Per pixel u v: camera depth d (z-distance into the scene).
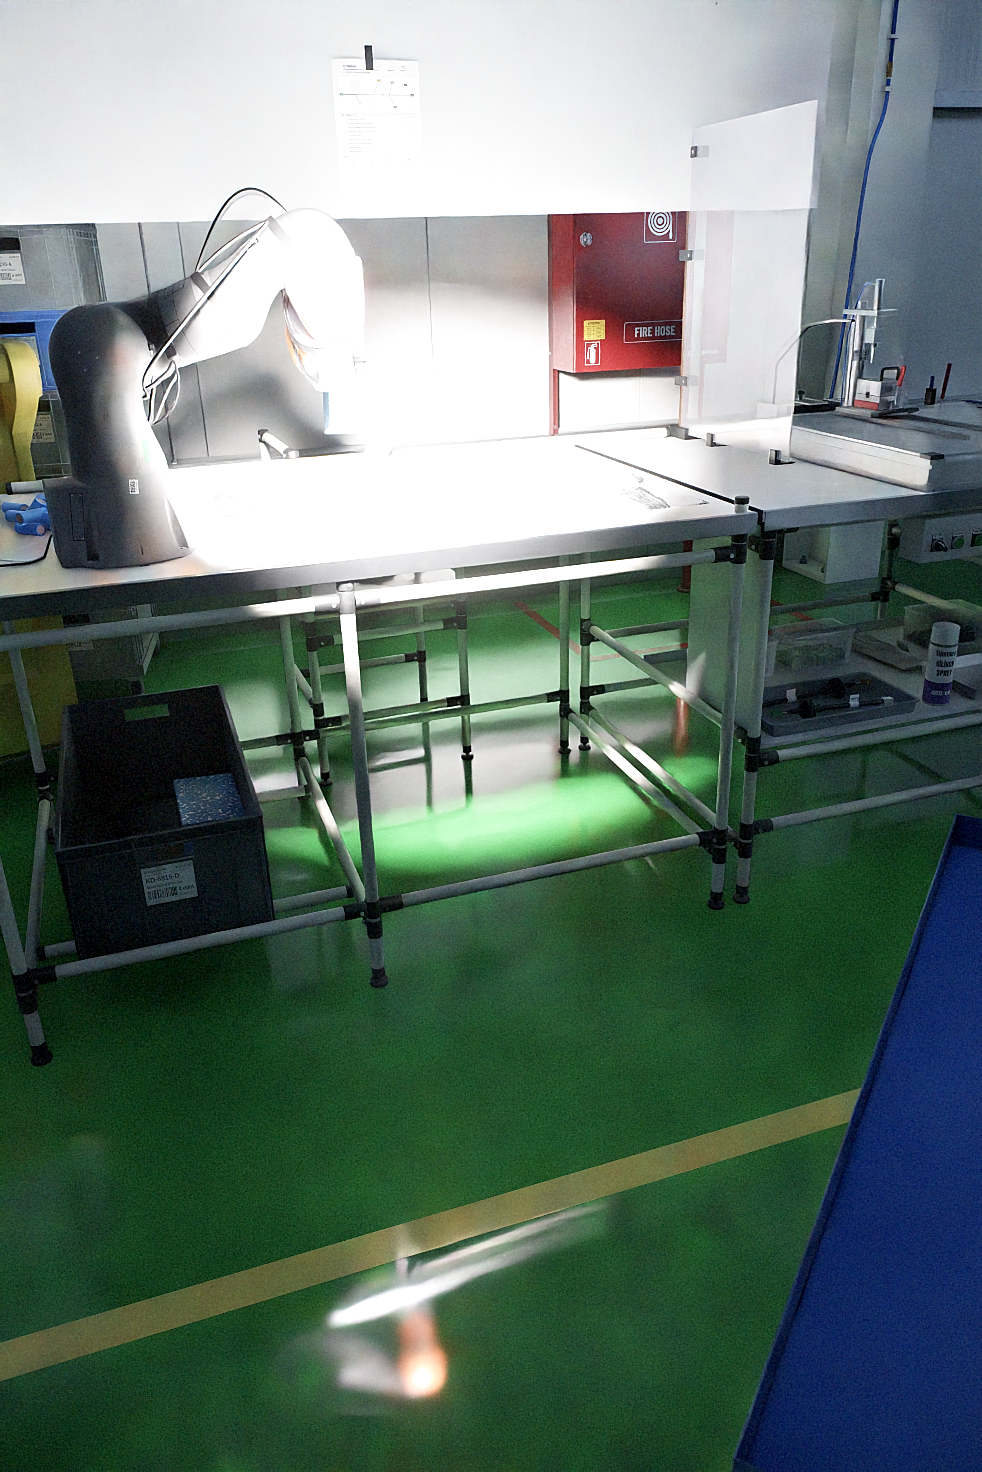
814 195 3.003
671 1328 1.589
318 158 2.568
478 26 2.575
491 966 2.414
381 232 4.358
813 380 5.043
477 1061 2.130
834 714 2.557
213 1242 1.753
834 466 2.632
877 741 2.568
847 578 5.105
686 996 2.296
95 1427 1.478
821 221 4.764
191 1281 1.687
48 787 2.941
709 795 3.141
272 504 2.430
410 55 2.551
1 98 2.327
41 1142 1.966
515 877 2.373
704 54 2.767
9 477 2.969
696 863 2.794
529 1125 1.969
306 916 2.246
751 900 2.628
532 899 2.661
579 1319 1.607
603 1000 2.292
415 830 3.001
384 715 3.257
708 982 2.338
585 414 4.926
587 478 2.601
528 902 2.649
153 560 1.974
